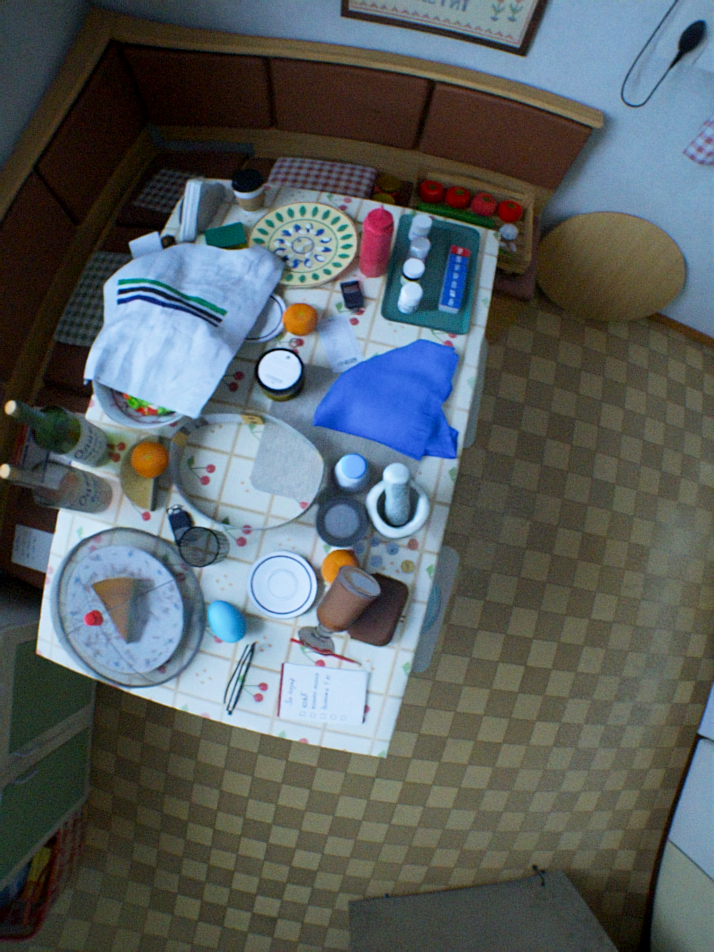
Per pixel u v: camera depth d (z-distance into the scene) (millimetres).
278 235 937
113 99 980
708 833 1268
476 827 1489
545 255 1547
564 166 1105
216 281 866
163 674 762
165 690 810
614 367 1765
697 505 1712
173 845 1403
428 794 1503
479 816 1497
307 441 845
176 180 1278
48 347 1234
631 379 1764
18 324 1011
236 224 920
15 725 888
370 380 893
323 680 828
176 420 795
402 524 816
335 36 888
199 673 820
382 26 843
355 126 1145
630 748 1561
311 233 938
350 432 886
